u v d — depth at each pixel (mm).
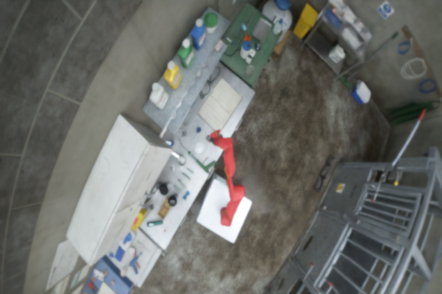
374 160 2847
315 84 2950
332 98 2930
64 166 775
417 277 1105
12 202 486
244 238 2841
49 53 444
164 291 2813
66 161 777
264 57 2154
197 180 2014
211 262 2830
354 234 2590
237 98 2039
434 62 1250
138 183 1190
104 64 736
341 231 1999
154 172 1448
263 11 2539
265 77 2972
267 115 2938
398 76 2030
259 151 2911
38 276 816
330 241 2102
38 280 825
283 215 2846
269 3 2496
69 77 579
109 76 811
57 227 898
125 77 937
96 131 923
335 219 2211
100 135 978
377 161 2843
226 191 2023
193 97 1656
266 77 2972
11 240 513
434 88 1385
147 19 837
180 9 1046
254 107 2949
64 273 1186
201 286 2808
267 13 2492
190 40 1335
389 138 2809
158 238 1987
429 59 1313
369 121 2890
